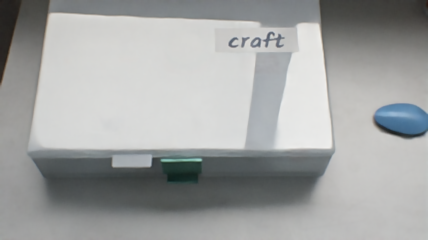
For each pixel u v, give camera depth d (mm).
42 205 580
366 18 686
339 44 669
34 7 691
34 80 646
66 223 572
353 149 609
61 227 570
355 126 622
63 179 593
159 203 582
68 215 576
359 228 571
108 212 577
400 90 642
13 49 664
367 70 654
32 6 692
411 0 698
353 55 663
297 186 590
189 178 562
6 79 646
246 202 582
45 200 583
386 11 691
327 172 598
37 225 571
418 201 584
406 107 621
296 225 572
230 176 595
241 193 587
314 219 575
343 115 628
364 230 570
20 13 687
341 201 584
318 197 585
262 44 596
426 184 593
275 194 586
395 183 593
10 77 647
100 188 589
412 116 614
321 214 577
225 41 597
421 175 597
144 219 574
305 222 574
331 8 693
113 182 591
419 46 669
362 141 614
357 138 615
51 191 587
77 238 565
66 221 573
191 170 558
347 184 592
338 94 639
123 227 570
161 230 569
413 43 670
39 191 587
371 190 589
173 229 570
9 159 603
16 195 585
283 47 594
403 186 591
